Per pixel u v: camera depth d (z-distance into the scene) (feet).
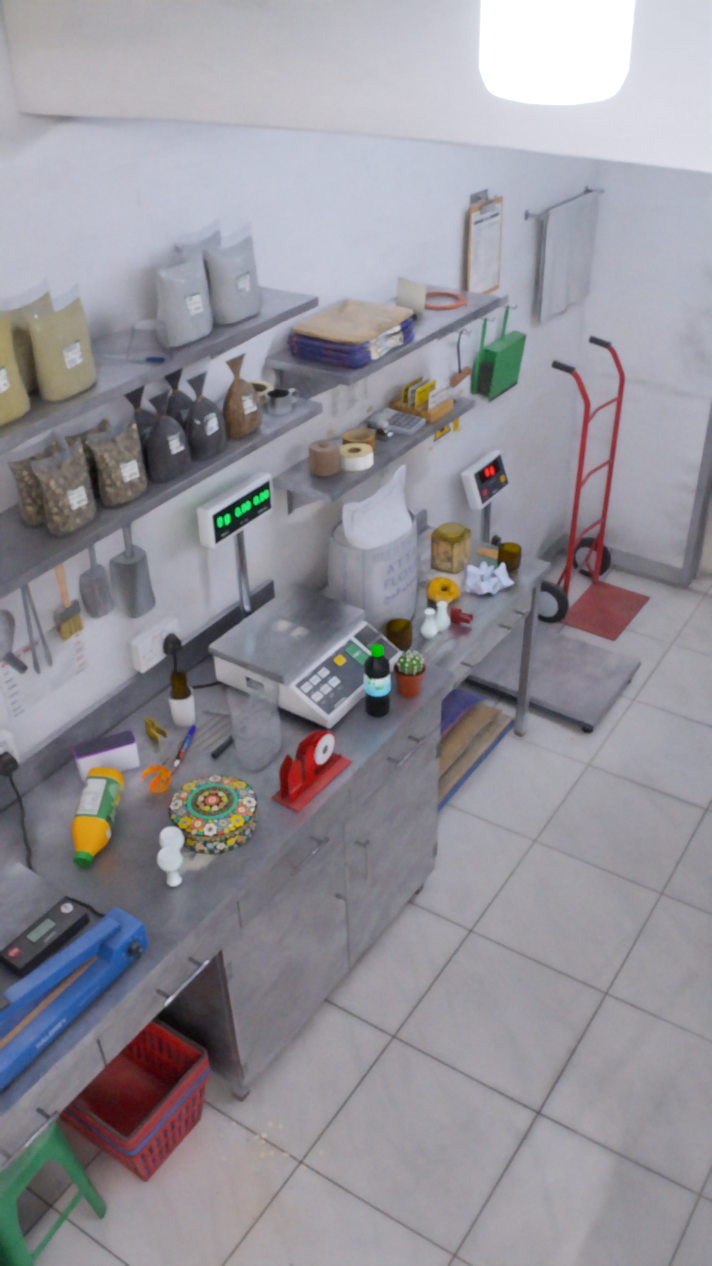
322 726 8.655
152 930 6.943
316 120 4.989
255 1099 8.978
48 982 6.114
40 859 7.484
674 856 11.206
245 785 7.772
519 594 11.024
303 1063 9.269
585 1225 7.973
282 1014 8.789
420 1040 9.440
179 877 7.254
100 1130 7.820
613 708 13.308
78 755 8.009
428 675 9.191
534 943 10.315
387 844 9.471
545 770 12.392
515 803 11.951
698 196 12.671
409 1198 8.211
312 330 8.727
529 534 15.264
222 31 5.021
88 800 7.553
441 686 9.073
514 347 12.349
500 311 12.242
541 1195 8.194
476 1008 9.709
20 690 7.758
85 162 6.650
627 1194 8.167
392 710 8.806
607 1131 8.634
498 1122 8.744
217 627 9.476
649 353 14.124
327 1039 9.471
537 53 2.560
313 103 4.949
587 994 9.795
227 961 7.674
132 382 6.618
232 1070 8.596
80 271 6.935
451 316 9.717
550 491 15.419
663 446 14.707
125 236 7.157
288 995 8.764
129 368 6.759
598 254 13.820
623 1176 8.296
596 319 14.320
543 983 9.917
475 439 12.781
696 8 3.789
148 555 8.489
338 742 8.486
